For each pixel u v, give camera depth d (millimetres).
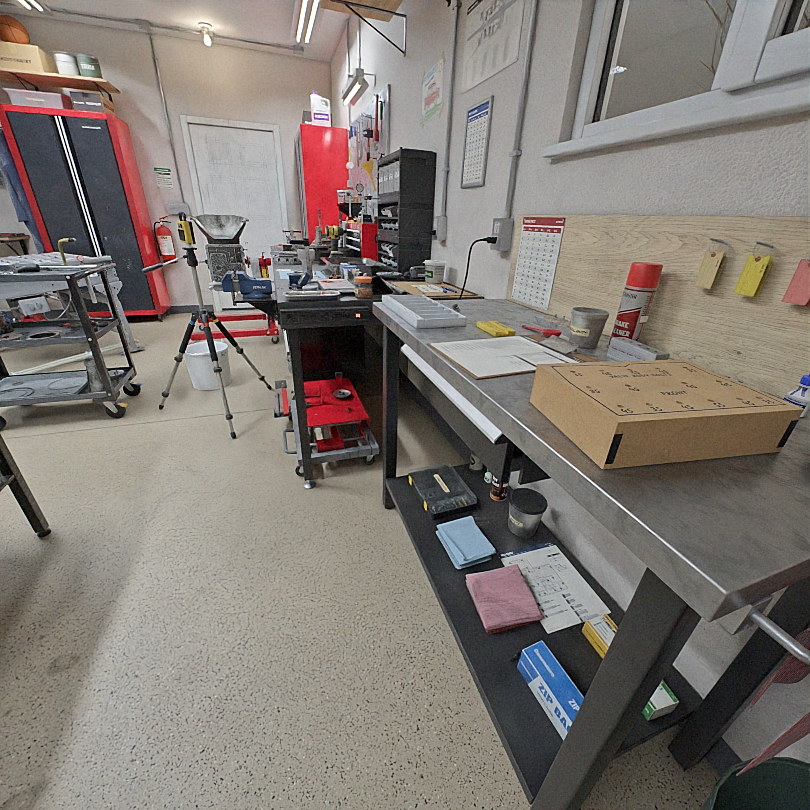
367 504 1680
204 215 3457
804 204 623
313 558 1401
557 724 793
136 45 3562
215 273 3489
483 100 1447
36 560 1335
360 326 2304
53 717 921
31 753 855
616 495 405
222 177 4242
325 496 1717
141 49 3585
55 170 3428
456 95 1656
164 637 1114
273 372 3045
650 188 874
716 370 767
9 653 1049
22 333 2124
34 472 1780
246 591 1266
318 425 1776
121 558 1362
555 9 1072
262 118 4131
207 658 1067
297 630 1153
